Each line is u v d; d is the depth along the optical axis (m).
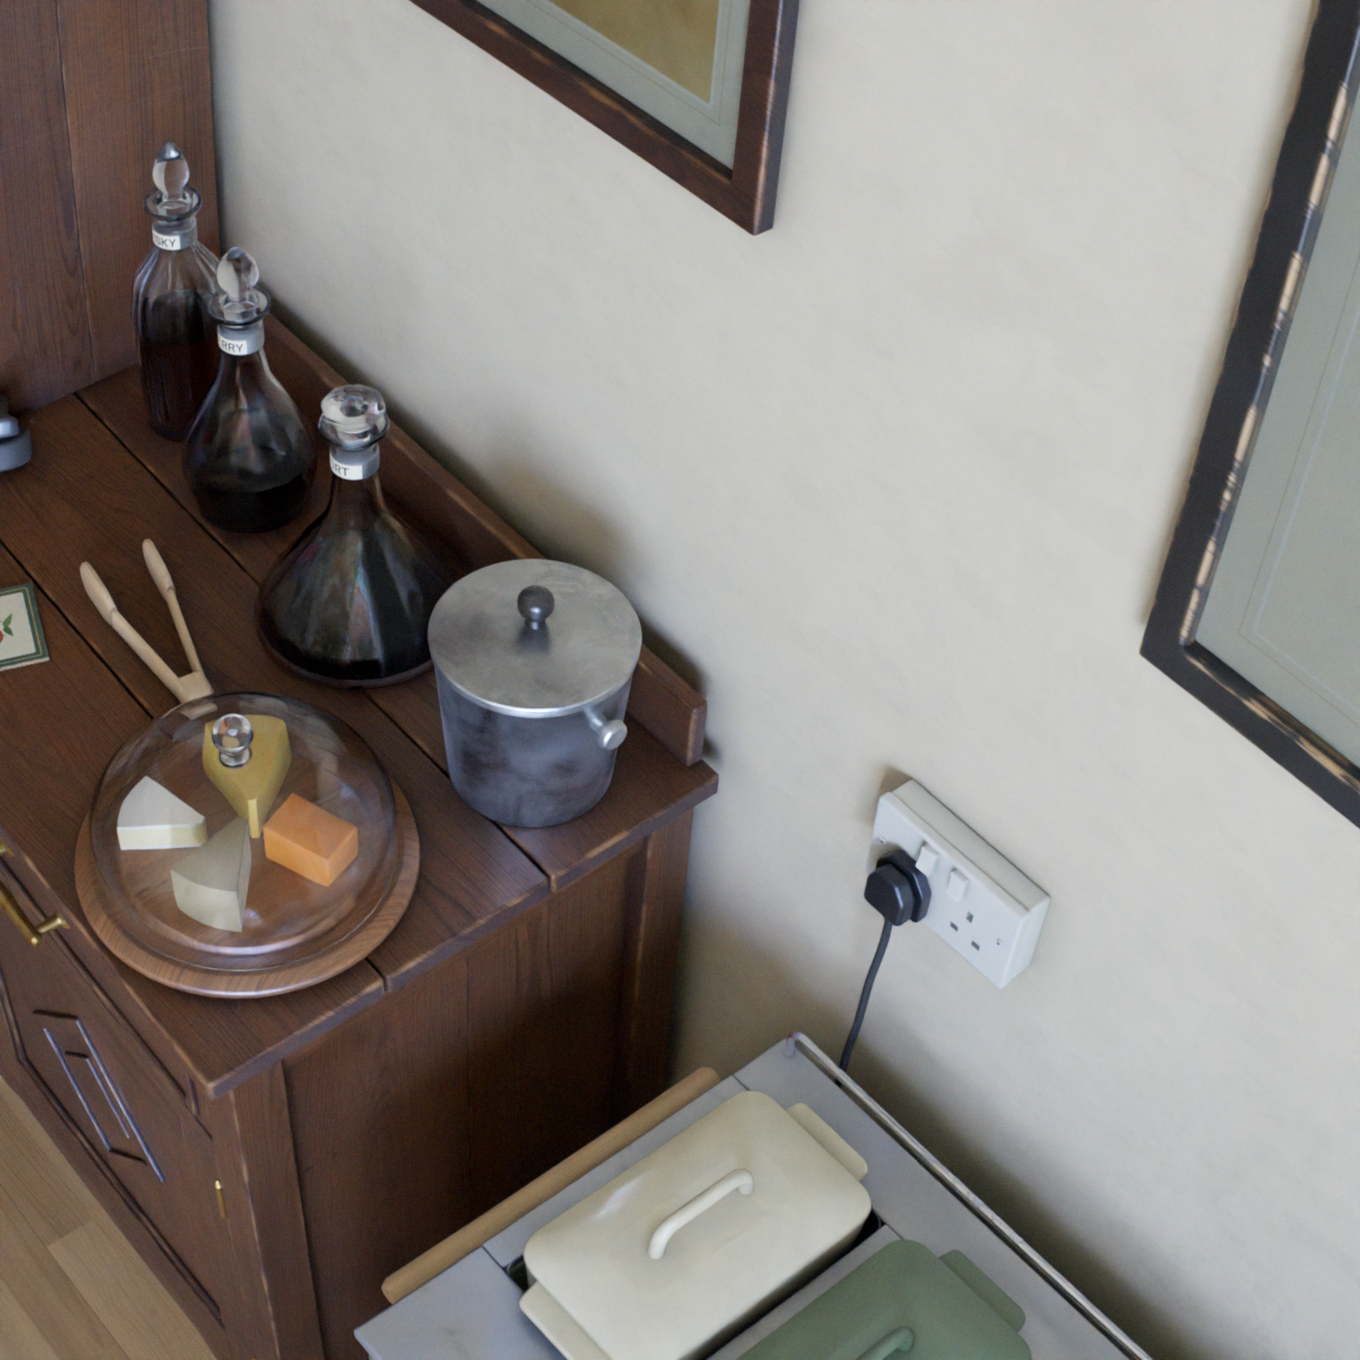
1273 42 1.094
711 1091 1.770
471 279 1.817
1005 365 1.369
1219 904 1.437
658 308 1.630
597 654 1.675
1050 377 1.342
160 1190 2.061
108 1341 2.328
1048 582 1.430
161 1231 2.154
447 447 1.977
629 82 1.514
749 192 1.447
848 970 1.843
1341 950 1.362
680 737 1.798
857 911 1.791
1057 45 1.212
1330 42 1.037
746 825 1.866
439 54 1.702
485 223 1.761
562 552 1.901
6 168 1.867
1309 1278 1.534
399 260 1.895
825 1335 1.580
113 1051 1.897
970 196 1.324
